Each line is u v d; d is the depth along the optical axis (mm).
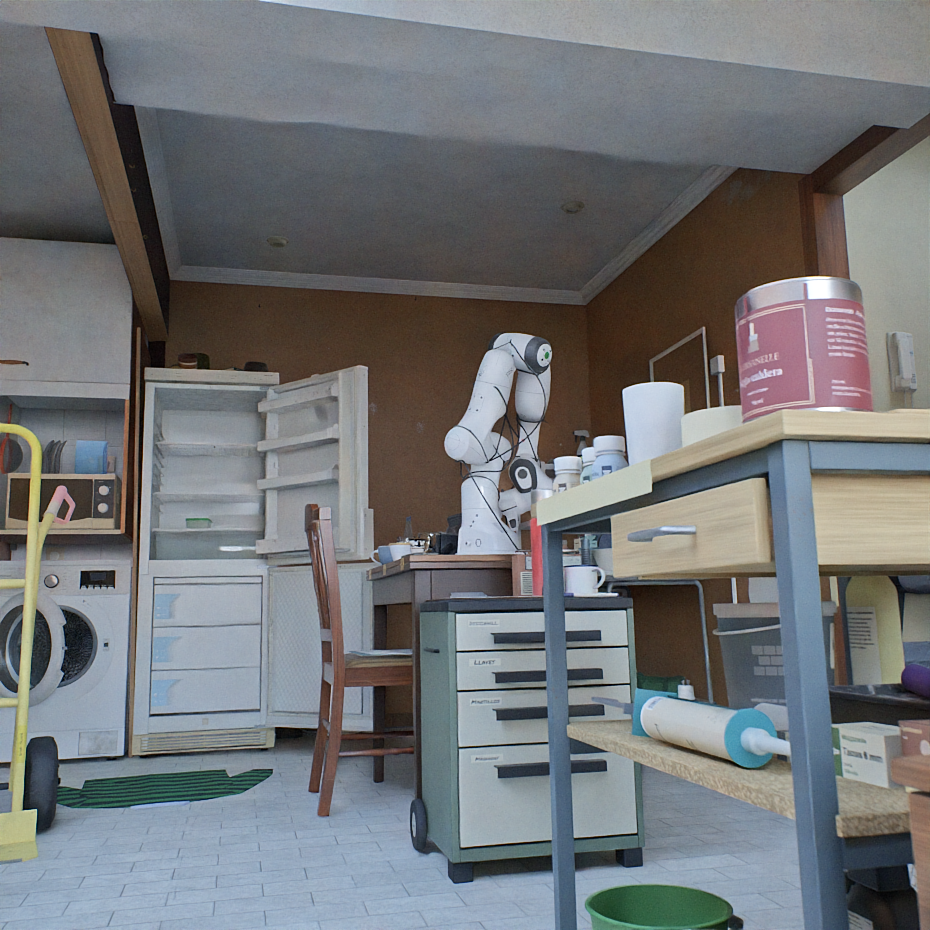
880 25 2611
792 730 752
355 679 2833
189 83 2678
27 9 2204
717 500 860
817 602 756
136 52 2529
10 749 3871
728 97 2642
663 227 4457
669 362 4413
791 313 803
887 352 3381
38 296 4203
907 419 783
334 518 3967
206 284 4994
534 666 2164
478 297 5346
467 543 2707
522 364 2814
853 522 816
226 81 2672
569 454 5334
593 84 2560
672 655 4333
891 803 768
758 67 2500
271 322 5045
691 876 2078
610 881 2051
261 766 3713
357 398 3966
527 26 2344
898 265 3453
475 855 2066
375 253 4809
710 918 1313
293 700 4017
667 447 1072
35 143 3639
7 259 4197
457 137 3011
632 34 2414
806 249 3336
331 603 2850
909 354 3333
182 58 2559
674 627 4318
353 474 3927
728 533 840
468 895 1972
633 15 2424
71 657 4367
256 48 2367
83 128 2752
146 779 3425
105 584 4052
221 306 4994
